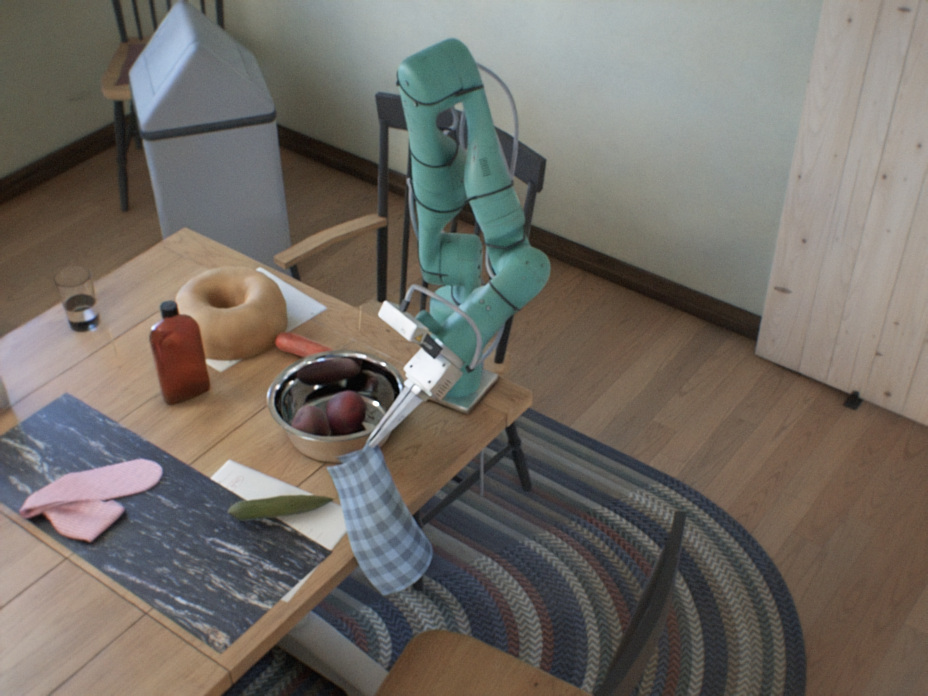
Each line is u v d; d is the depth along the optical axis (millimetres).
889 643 2786
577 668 2730
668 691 2682
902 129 2910
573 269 3915
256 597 1931
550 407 3407
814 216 3189
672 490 3154
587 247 3852
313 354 2257
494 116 3803
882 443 3292
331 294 3815
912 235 3045
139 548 2010
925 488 3163
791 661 2742
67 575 1967
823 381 3464
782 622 2827
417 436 2216
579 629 2812
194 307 2365
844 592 2900
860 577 2935
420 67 1726
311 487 2117
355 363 2265
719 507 3106
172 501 2091
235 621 1894
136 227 4108
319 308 2510
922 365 3232
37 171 4284
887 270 3142
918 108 2857
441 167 1863
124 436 2216
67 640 1868
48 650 1854
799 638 2790
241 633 1877
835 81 2949
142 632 1880
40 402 2289
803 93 3113
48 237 4063
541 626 2821
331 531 2038
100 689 1800
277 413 2133
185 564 1983
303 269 3919
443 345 1841
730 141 3324
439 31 3752
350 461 1903
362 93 4112
